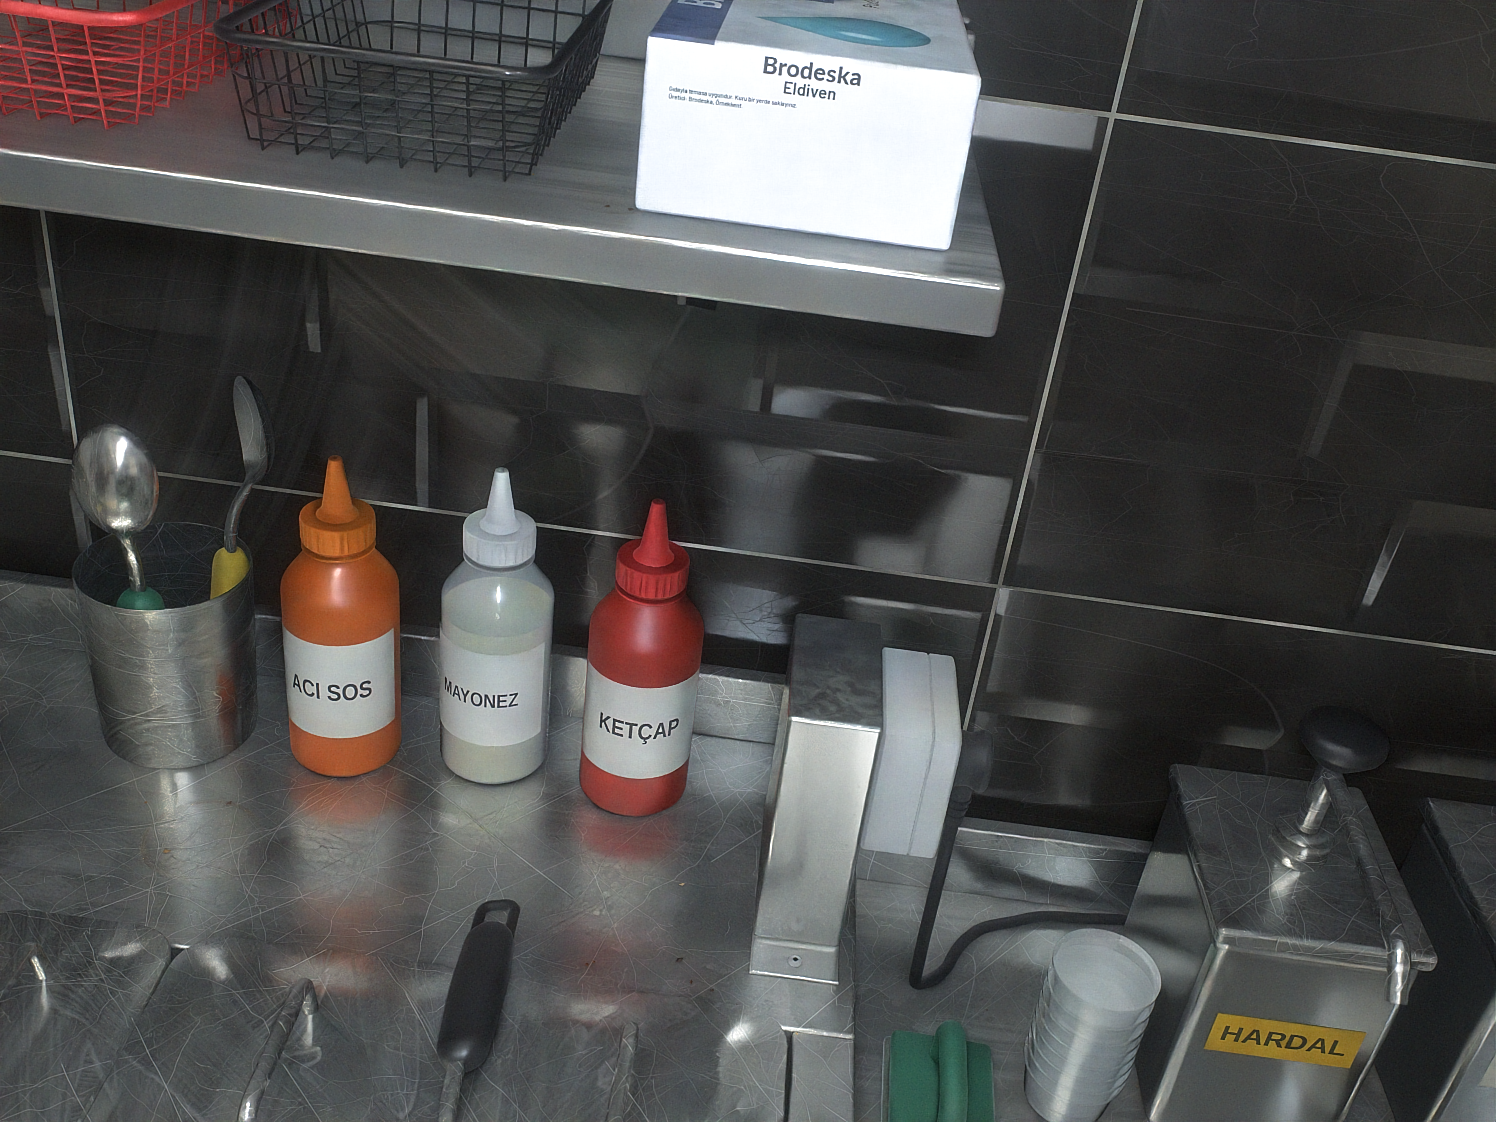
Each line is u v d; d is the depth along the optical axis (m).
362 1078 0.692
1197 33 0.743
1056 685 0.957
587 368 0.865
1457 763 0.968
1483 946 0.813
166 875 0.802
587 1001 0.753
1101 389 0.848
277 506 0.930
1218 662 0.941
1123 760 0.988
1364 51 0.742
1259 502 0.880
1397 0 0.730
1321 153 0.772
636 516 0.915
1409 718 0.952
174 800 0.854
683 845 0.871
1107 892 1.011
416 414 0.888
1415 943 0.784
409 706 0.955
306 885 0.808
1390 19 0.734
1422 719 0.952
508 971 0.748
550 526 0.925
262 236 0.527
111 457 0.751
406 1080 0.695
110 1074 0.683
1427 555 0.889
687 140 0.523
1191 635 0.933
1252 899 0.799
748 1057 0.732
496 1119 0.682
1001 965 0.966
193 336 0.873
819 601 0.936
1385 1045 0.911
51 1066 0.679
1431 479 0.865
